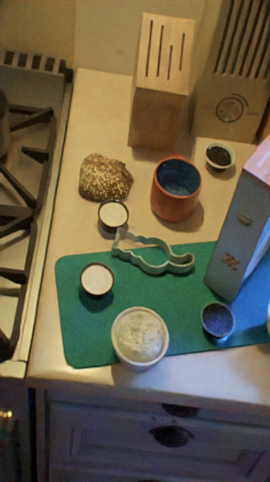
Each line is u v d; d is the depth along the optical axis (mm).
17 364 946
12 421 906
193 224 1122
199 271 1054
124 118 1272
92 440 1184
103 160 1140
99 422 1072
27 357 956
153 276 1035
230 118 1224
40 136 1268
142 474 1268
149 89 1074
